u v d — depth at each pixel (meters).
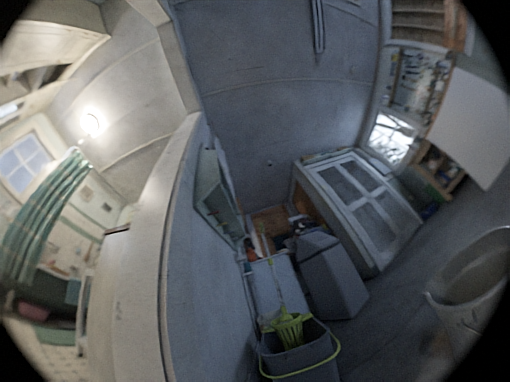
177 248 0.256
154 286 0.164
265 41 1.010
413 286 0.260
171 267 0.207
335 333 0.390
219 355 0.177
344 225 1.397
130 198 2.101
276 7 0.688
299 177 2.433
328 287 0.703
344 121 2.049
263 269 1.078
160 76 1.030
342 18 0.695
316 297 0.773
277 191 3.094
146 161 1.714
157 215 0.289
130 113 1.176
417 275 0.301
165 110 1.327
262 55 1.134
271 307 0.816
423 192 1.094
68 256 0.662
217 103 1.462
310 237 1.076
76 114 0.777
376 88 1.487
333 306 0.604
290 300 0.828
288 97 1.585
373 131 2.047
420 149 0.841
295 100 1.633
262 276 1.032
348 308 0.498
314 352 0.177
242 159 2.189
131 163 1.641
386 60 0.955
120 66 0.748
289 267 1.042
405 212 1.159
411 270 0.404
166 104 1.282
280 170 2.604
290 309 0.771
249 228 3.182
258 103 1.579
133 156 1.580
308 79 1.413
